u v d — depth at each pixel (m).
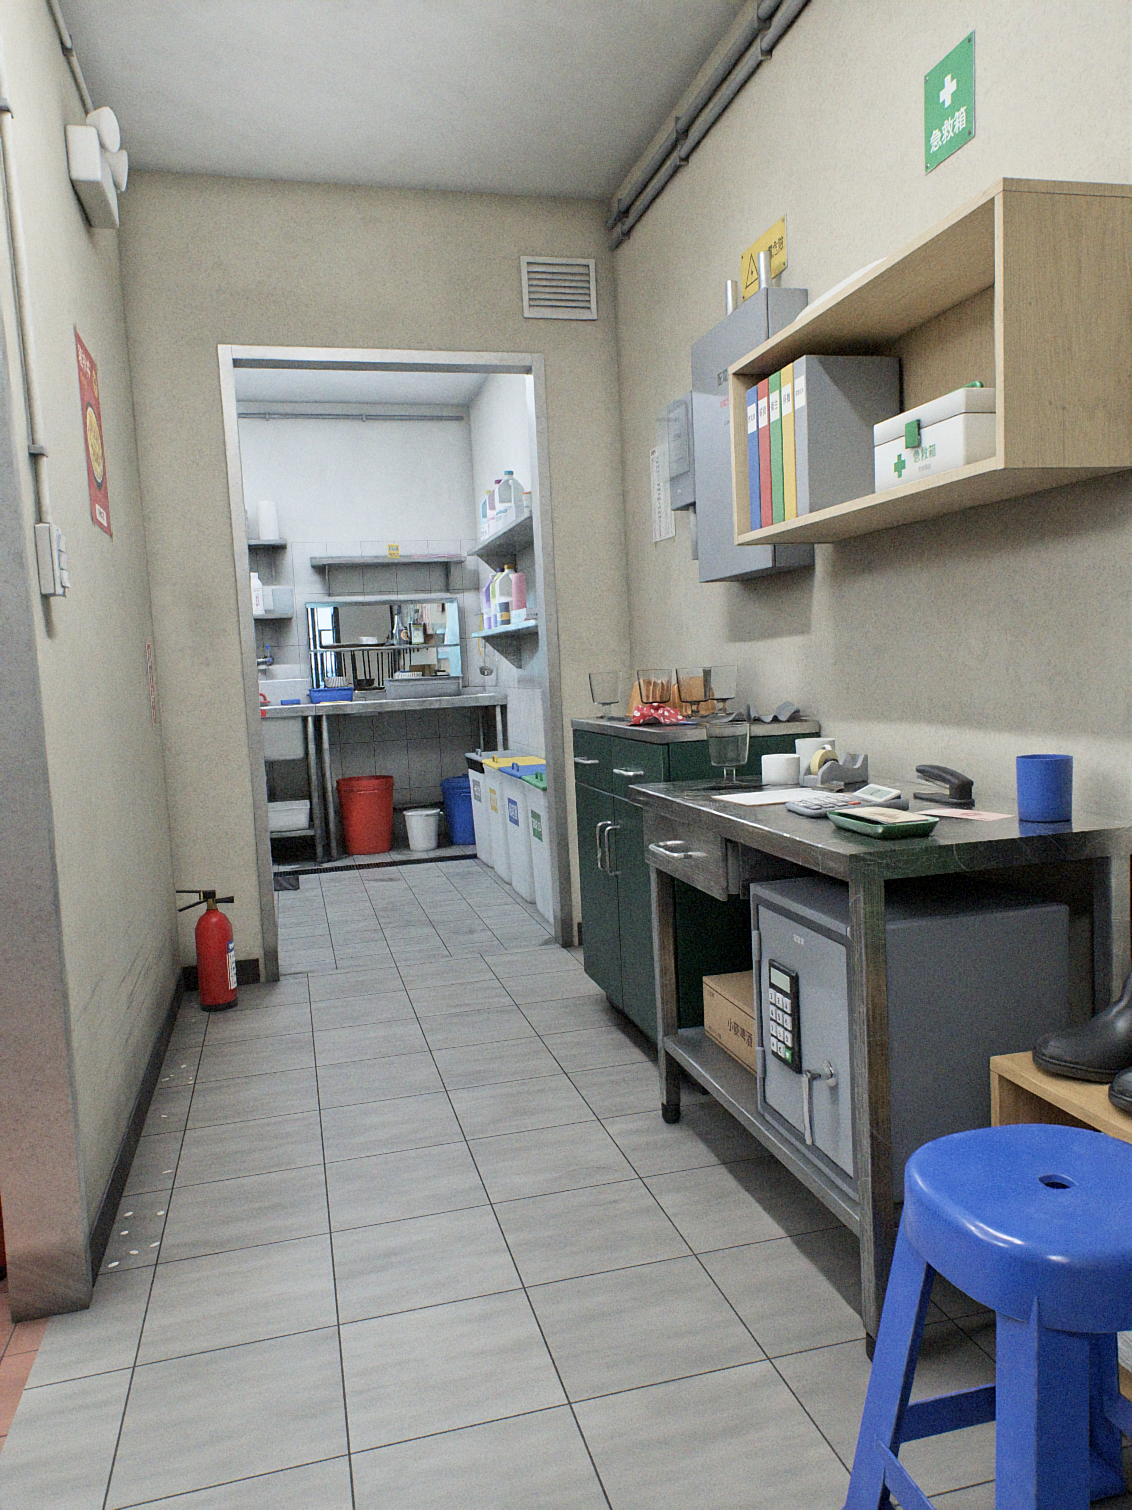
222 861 3.695
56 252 2.335
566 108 3.217
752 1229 1.997
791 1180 2.173
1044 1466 1.020
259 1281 1.910
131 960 2.616
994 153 1.885
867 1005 1.549
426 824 6.282
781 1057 1.872
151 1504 1.415
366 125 3.261
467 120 3.258
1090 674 1.742
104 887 2.316
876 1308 1.588
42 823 1.783
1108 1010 1.484
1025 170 1.813
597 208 3.856
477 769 5.709
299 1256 1.983
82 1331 1.795
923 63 2.062
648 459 3.665
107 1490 1.444
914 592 2.200
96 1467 1.487
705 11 2.777
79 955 2.006
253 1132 2.528
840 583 2.483
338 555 6.624
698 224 3.126
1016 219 1.511
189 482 3.583
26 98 2.150
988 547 1.966
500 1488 1.407
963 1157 1.215
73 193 2.638
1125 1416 1.308
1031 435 1.542
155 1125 2.599
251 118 3.194
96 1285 1.928
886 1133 1.572
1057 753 1.829
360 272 3.671
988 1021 1.677
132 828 2.784
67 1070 1.820
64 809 1.964
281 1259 1.977
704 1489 1.389
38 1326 1.816
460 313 3.763
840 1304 1.760
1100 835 1.596
